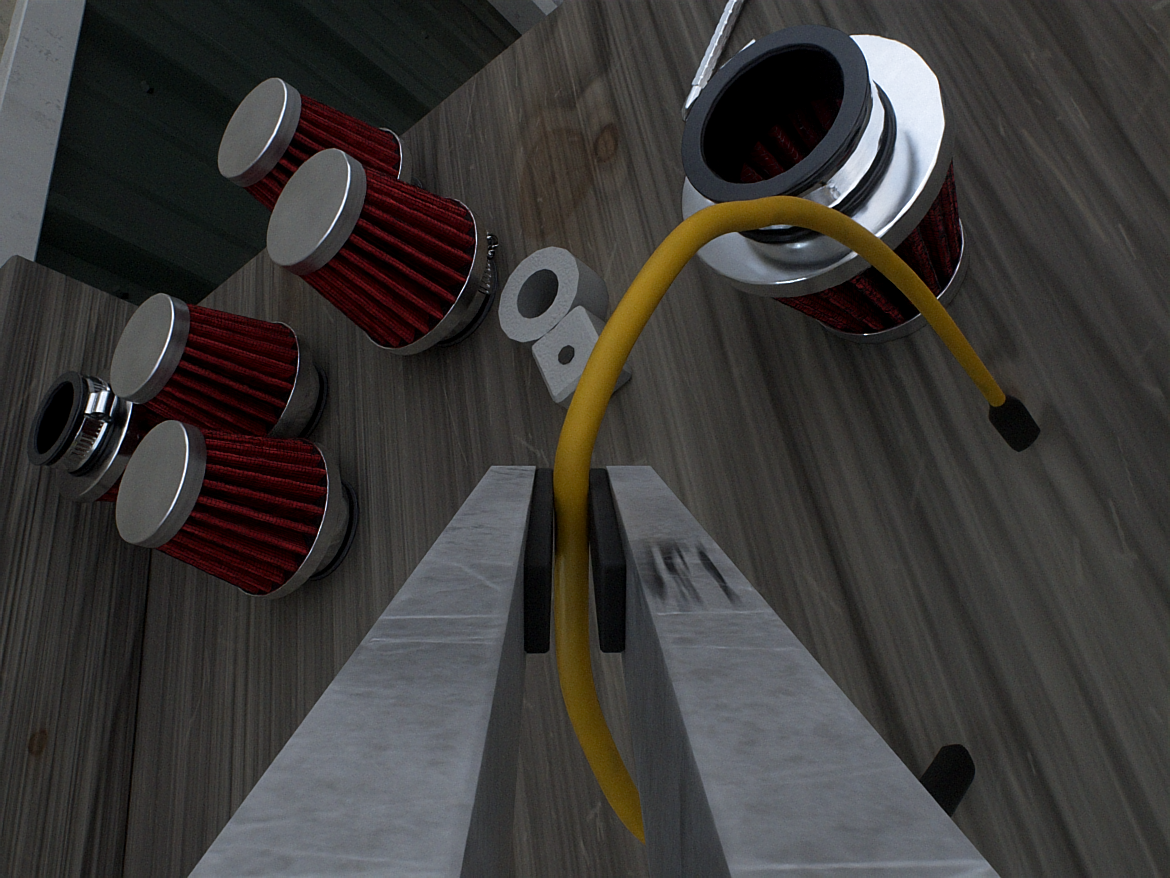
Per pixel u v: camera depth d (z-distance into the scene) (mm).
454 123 459
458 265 369
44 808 409
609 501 85
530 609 68
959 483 245
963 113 281
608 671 295
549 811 292
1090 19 265
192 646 452
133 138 711
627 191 364
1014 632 225
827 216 121
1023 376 244
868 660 245
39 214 584
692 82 351
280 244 347
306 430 446
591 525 89
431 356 408
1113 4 262
